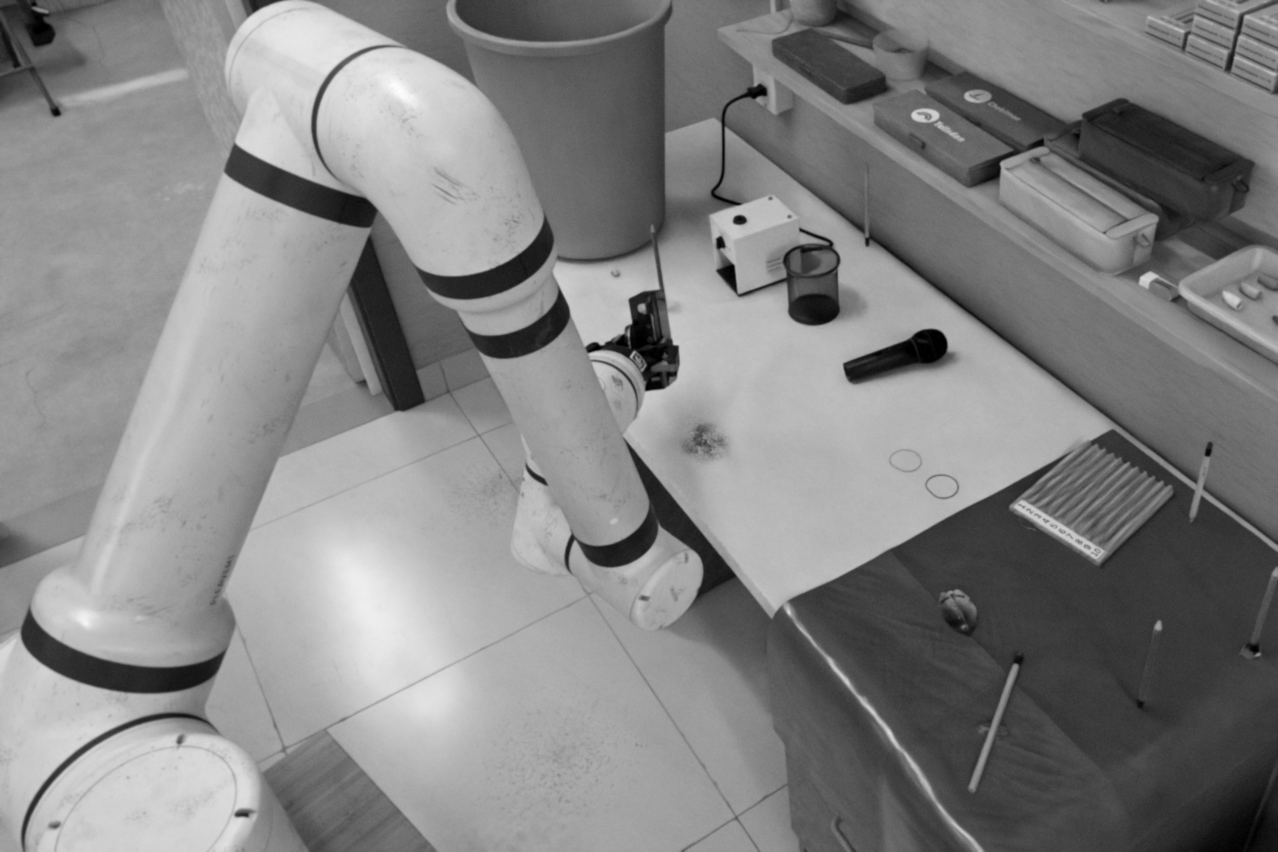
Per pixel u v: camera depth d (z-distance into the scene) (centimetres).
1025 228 141.1
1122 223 138.3
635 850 201.7
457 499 265.9
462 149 87.1
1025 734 130.3
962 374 178.0
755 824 204.7
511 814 207.3
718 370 179.7
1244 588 145.6
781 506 157.4
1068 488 157.8
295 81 91.7
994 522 154.5
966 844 120.8
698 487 160.5
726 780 211.2
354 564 251.9
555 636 236.2
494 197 90.2
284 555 254.2
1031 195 138.8
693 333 186.9
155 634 99.4
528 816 206.9
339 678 229.8
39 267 339.2
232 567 104.8
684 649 233.0
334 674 230.5
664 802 208.3
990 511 156.0
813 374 178.6
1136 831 125.5
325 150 90.6
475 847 202.8
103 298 327.2
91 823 90.7
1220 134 135.7
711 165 227.4
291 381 99.9
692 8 235.9
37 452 280.3
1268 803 177.6
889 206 201.8
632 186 195.2
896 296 193.7
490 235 91.7
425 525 260.0
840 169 211.1
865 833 143.8
